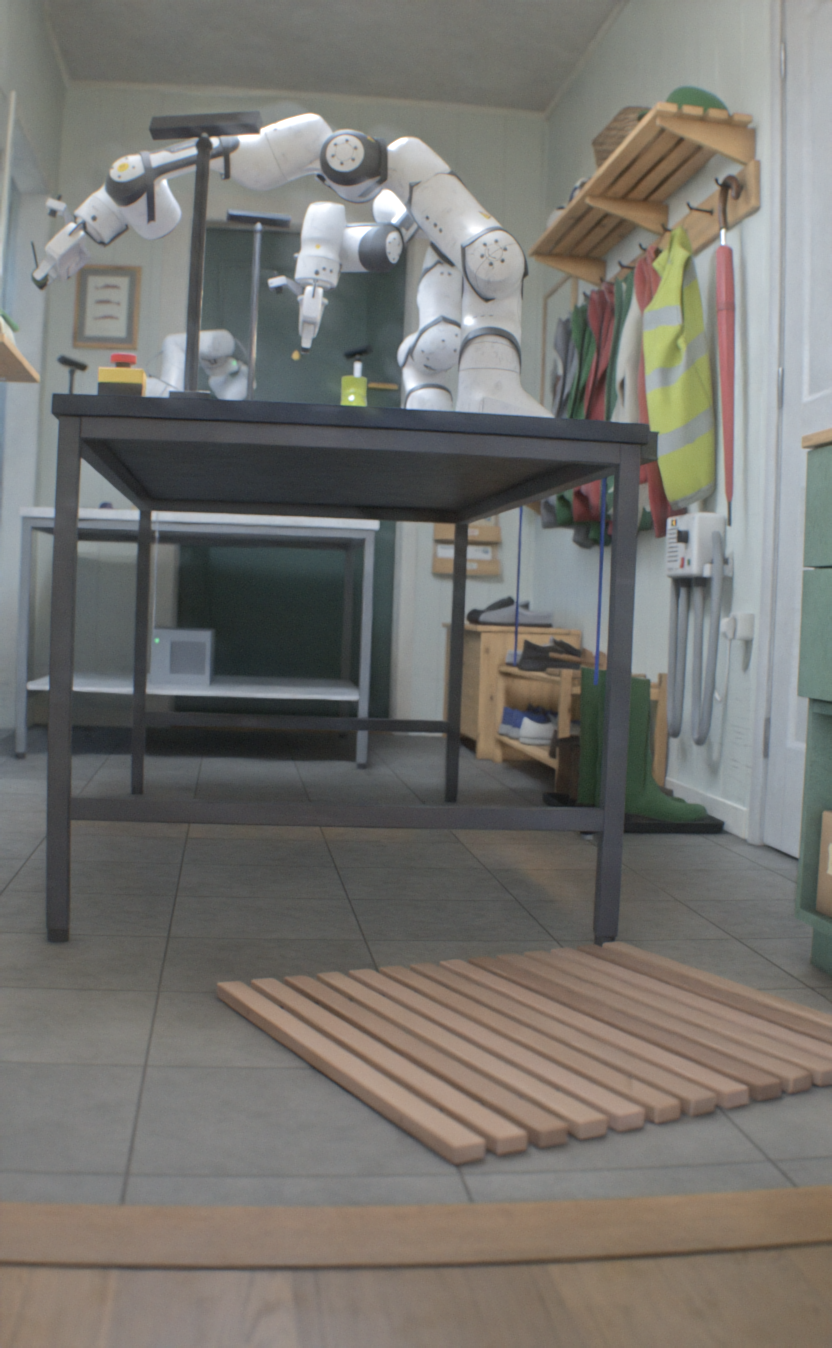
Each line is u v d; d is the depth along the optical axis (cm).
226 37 484.7
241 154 243.2
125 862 264.3
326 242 282.5
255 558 558.0
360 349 500.2
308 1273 101.1
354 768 438.0
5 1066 143.8
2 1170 116.4
